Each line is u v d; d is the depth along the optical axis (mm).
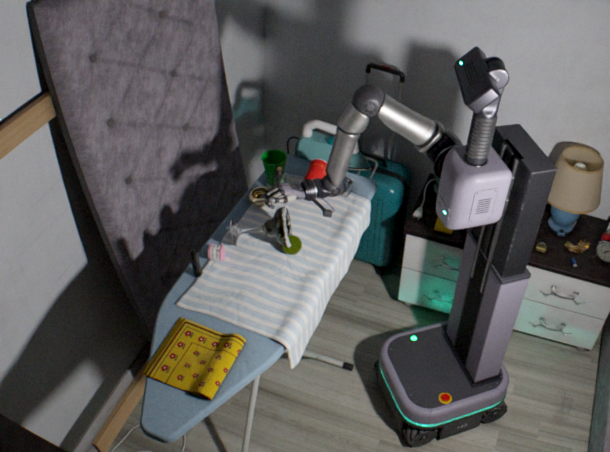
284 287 1641
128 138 1563
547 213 2797
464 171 1716
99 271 1750
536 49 2465
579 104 2581
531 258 2541
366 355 2537
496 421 2463
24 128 1230
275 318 1551
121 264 1635
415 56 2535
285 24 2506
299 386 2318
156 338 1377
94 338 1774
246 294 1580
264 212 1838
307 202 1930
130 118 1561
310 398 2292
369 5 2426
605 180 2775
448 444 2317
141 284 1703
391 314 2751
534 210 1852
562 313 2686
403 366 2272
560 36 2424
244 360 1423
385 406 2371
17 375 1379
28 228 1363
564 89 2550
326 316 2632
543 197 1837
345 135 1689
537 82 2545
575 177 2490
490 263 2024
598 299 2616
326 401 2305
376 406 2358
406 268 2613
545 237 2666
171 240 1837
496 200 1786
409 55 2535
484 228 2018
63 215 1512
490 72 1558
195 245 1990
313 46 2553
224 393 1334
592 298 2616
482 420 2393
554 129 2659
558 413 2574
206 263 1613
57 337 1563
